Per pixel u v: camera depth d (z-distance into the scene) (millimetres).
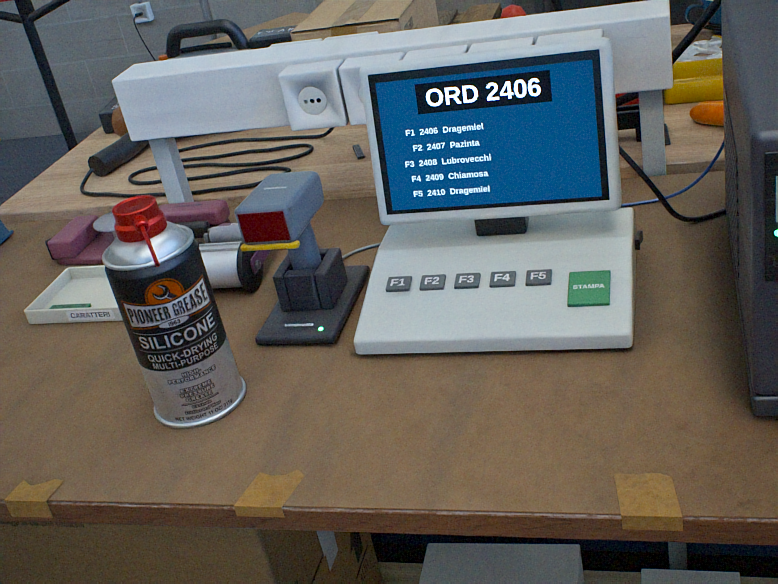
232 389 1054
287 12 4553
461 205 1134
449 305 1090
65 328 1296
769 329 828
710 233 1198
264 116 1442
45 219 1711
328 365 1098
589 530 830
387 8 1820
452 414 976
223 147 1817
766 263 796
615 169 1077
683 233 1210
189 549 1324
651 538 818
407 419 983
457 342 1056
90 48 4887
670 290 1102
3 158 4946
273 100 1425
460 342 1055
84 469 1011
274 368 1113
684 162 1393
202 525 940
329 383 1066
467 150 1111
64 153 4830
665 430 896
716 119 1463
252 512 914
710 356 981
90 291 1374
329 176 1593
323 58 1374
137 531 1331
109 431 1064
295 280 1164
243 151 1759
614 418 924
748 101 809
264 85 1417
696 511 802
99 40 4852
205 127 1474
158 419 1058
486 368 1035
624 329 1006
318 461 951
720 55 1736
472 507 855
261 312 1234
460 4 4348
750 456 846
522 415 954
